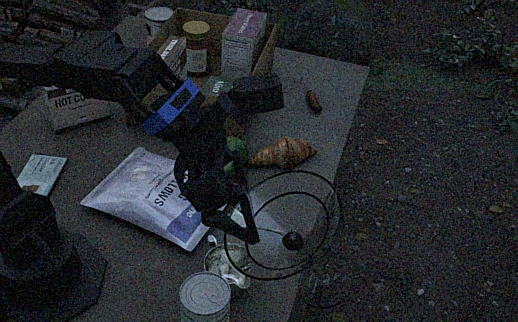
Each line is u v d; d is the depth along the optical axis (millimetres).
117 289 960
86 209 1094
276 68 1522
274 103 546
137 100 526
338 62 1565
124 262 1003
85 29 2920
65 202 1104
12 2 2949
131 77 521
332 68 1539
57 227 917
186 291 835
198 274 859
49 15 2913
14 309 908
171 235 1023
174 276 987
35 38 2865
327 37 3213
